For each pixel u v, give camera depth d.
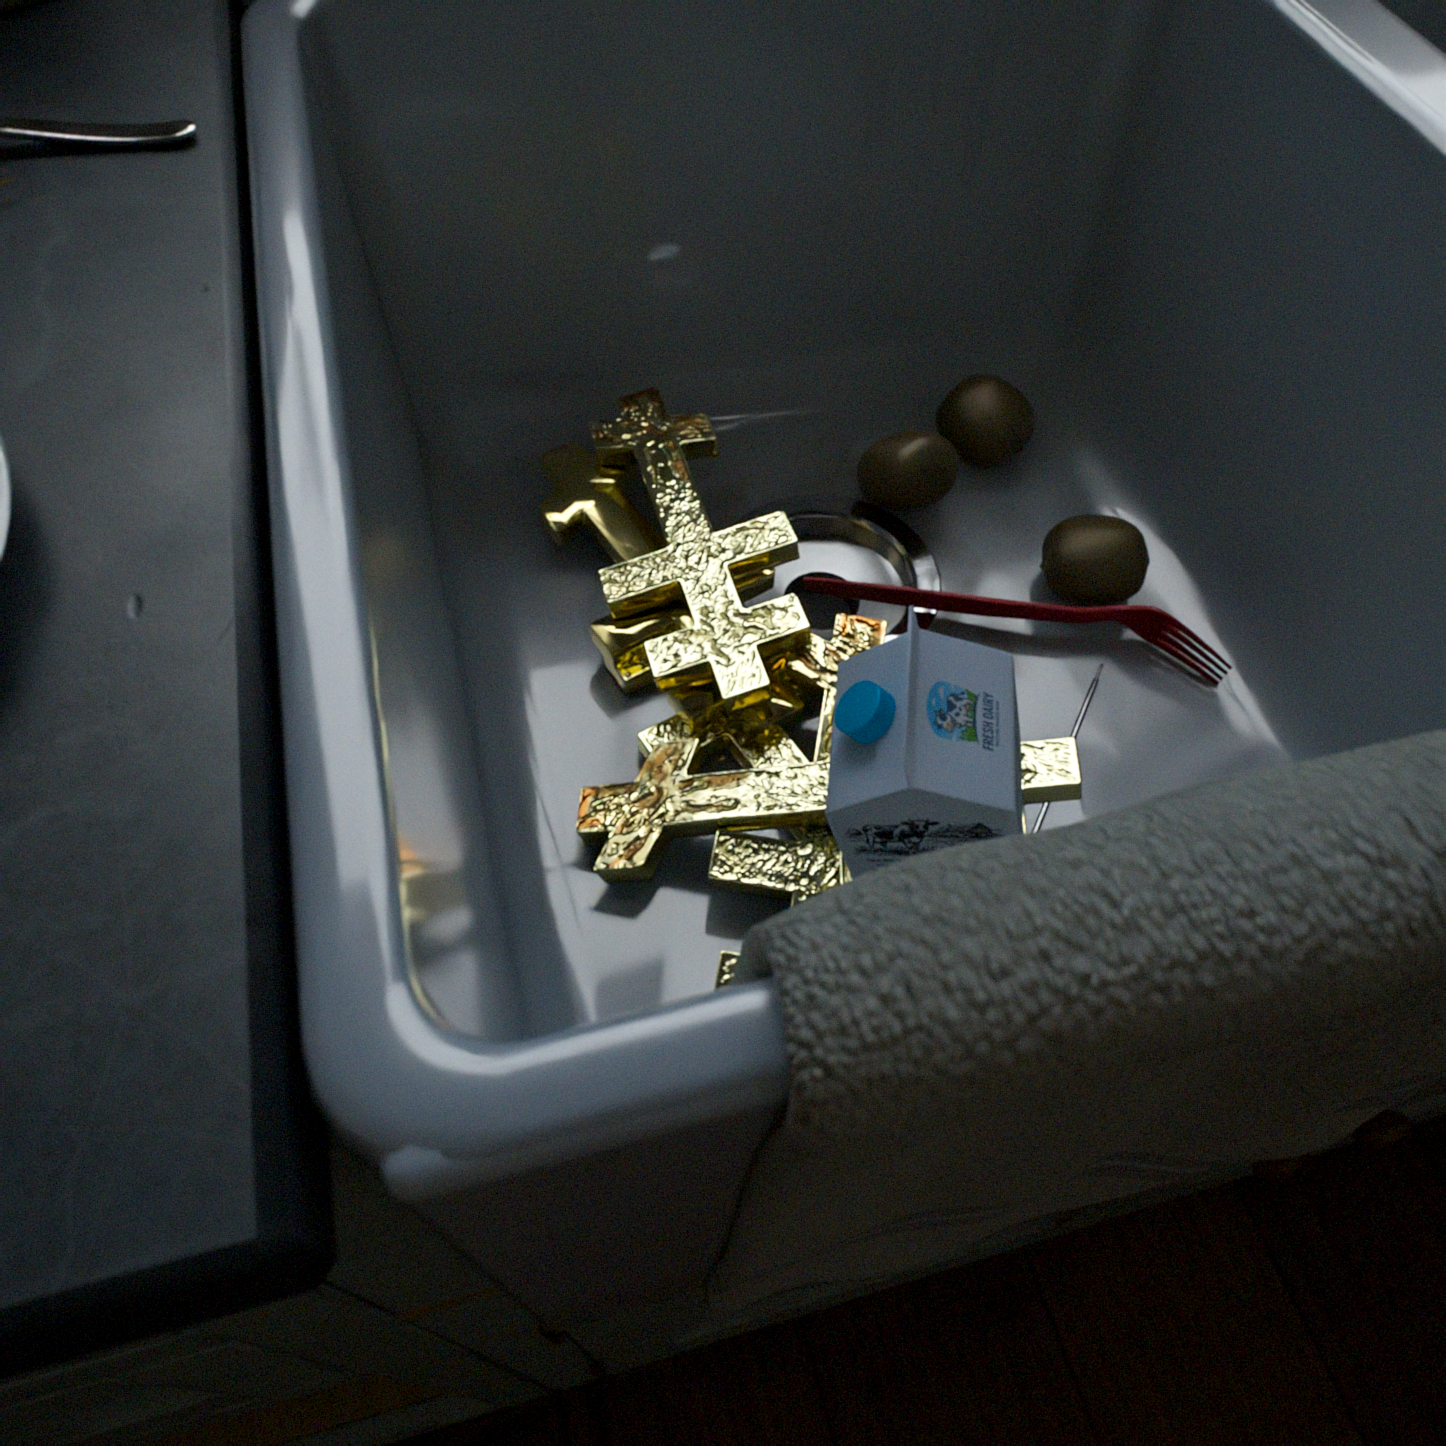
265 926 0.211
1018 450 0.586
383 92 0.452
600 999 0.426
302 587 0.255
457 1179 0.187
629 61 0.468
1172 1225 1.030
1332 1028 0.266
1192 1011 0.192
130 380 0.294
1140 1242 1.021
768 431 0.611
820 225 0.554
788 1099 0.199
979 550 0.566
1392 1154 1.070
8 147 0.356
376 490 0.325
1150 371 0.559
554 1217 0.227
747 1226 0.258
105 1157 0.184
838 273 0.580
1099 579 0.516
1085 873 0.201
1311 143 0.433
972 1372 0.960
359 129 0.459
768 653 0.472
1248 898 0.199
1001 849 0.208
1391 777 0.214
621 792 0.456
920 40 0.494
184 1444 0.809
